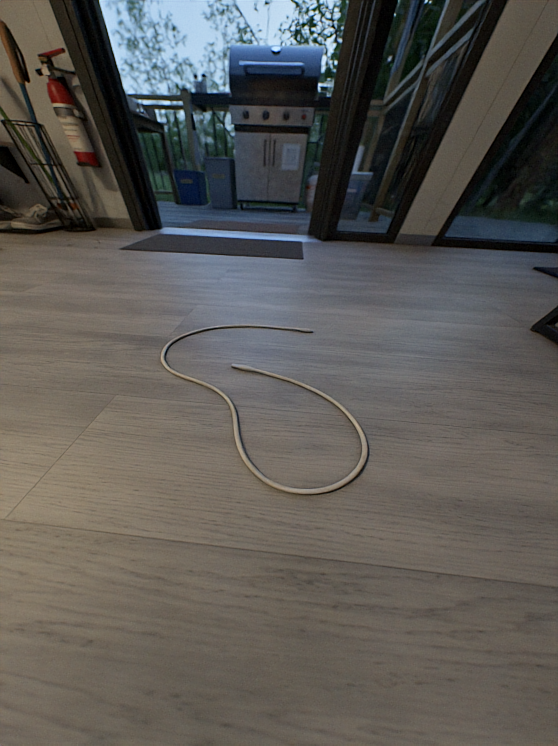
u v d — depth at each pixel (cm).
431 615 17.2
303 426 30.1
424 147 100.3
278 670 15.0
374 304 62.1
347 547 20.2
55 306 54.4
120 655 15.3
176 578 18.3
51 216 123.9
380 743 13.2
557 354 45.9
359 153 191.0
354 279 78.0
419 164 103.3
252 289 67.5
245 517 21.8
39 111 100.4
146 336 45.7
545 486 25.1
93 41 84.3
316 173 238.7
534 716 14.0
